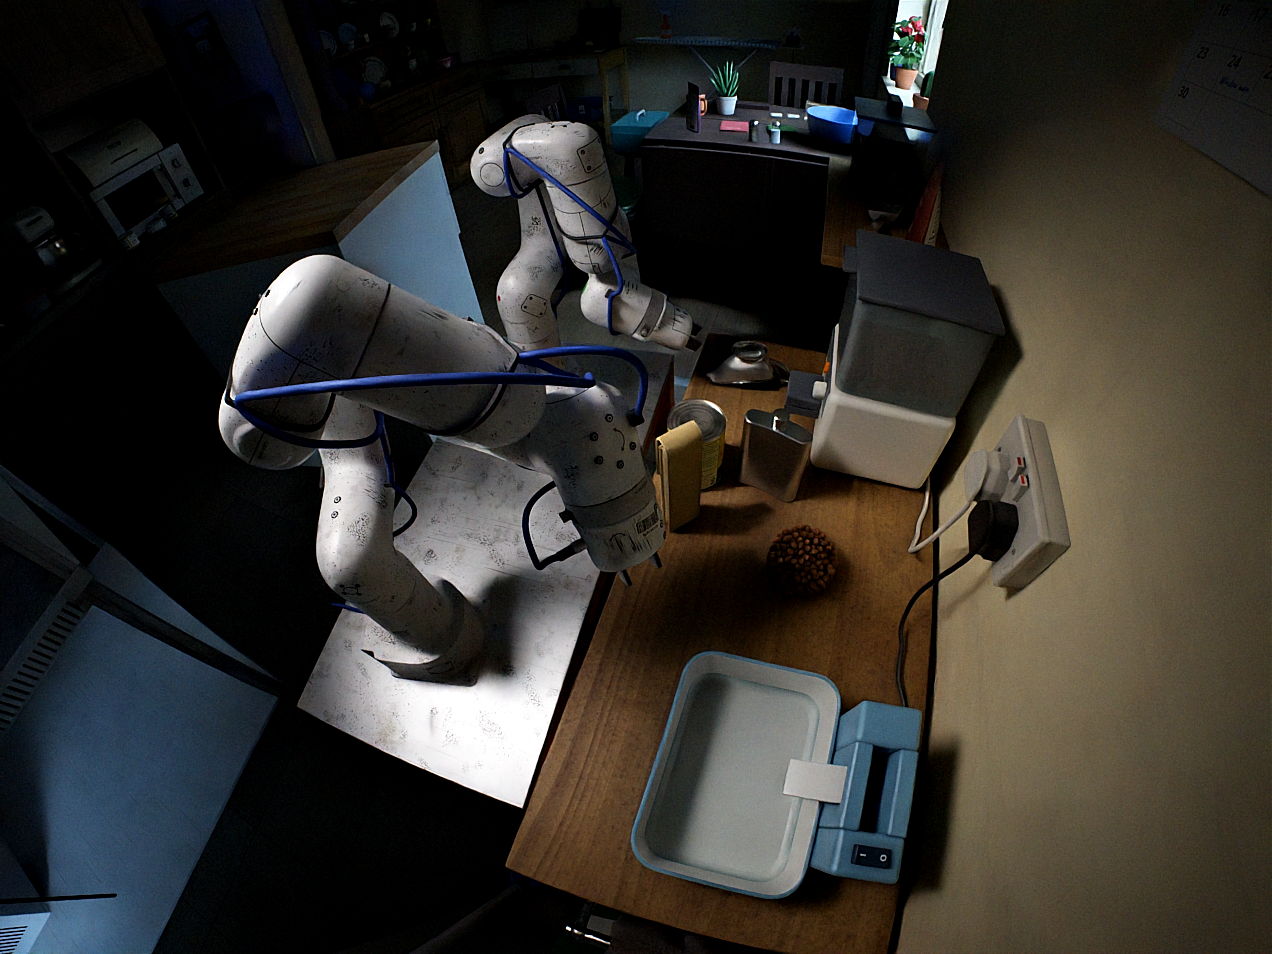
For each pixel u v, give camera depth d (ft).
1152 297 0.844
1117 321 0.985
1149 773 0.606
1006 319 1.728
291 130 7.731
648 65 11.738
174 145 4.670
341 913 2.867
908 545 2.060
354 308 0.828
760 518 2.187
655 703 1.734
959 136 2.452
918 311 1.526
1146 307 0.866
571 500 1.341
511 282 2.214
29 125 2.875
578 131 1.641
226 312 3.804
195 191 5.221
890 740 1.194
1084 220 1.146
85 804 2.555
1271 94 0.466
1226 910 0.372
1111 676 0.798
